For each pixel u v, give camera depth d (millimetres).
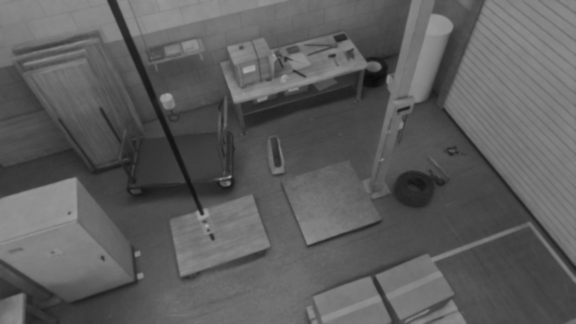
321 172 4314
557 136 3396
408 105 3132
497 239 3829
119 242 3527
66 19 3715
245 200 4086
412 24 2603
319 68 4515
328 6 4568
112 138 4311
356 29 4965
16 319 2958
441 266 3693
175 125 4927
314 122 4853
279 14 4435
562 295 3485
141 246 3954
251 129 4830
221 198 4252
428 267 3239
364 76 5093
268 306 3544
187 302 3597
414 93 4856
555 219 3676
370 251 3814
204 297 3618
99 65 3953
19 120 4347
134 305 3602
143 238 4006
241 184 4350
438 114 4842
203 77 4751
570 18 2972
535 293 3506
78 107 3901
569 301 3451
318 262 3771
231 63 4297
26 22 3618
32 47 3733
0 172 4602
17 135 4447
